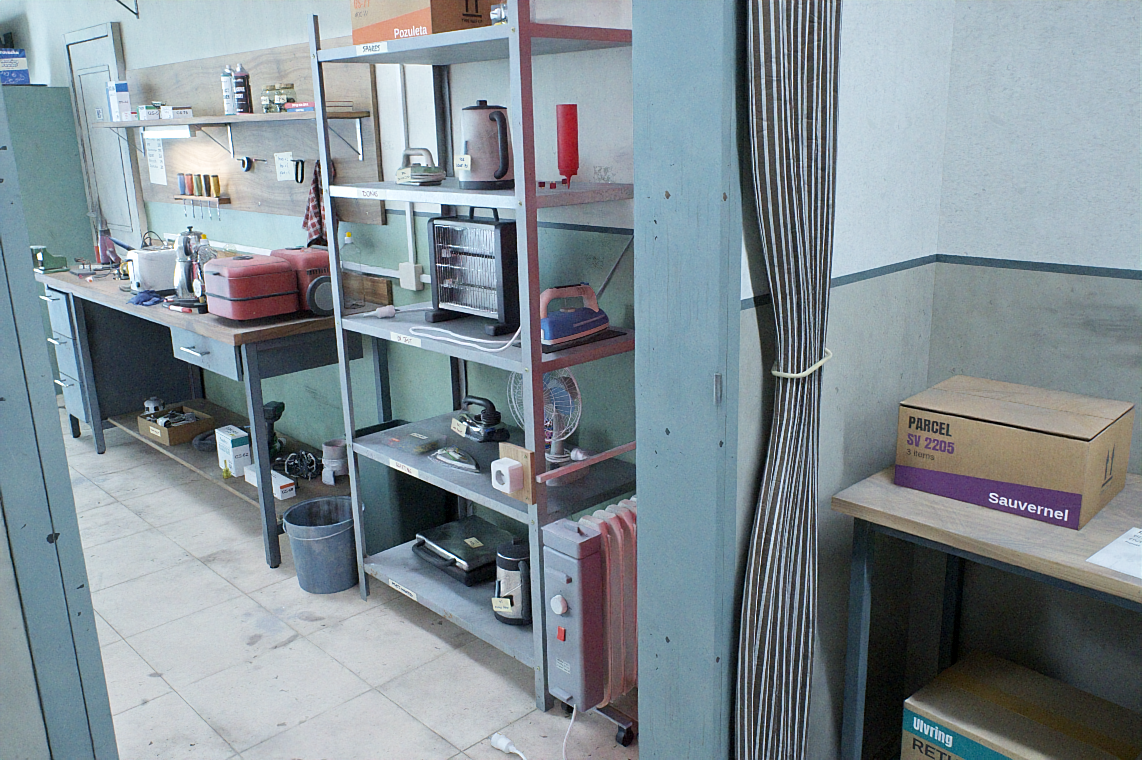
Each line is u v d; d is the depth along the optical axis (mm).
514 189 2457
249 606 3163
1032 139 1815
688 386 1581
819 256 1556
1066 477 1545
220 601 3203
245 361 3227
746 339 1577
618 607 2386
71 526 878
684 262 1534
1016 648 2043
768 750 1721
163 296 3892
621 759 2356
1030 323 1886
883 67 1727
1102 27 1693
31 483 848
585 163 2683
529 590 2638
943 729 1770
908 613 2211
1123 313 1761
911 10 1760
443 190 2491
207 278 3291
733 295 1521
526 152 2176
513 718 2530
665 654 1752
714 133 1441
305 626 3027
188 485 4263
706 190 1473
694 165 1480
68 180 5643
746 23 1436
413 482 3328
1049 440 1552
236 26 3994
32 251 4602
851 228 1746
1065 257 1814
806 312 1558
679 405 1604
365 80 3345
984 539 1529
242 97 3749
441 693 2649
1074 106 1751
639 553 1749
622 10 2476
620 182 2601
